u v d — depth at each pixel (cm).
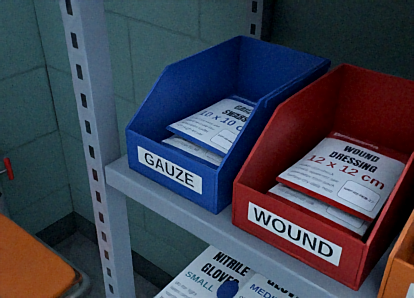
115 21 112.7
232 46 69.9
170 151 54.7
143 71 113.9
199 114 64.3
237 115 63.4
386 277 42.3
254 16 80.7
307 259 47.6
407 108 59.0
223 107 65.6
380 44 74.3
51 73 141.7
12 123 140.0
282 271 48.1
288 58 66.9
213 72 68.6
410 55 72.1
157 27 104.8
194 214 54.4
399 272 41.1
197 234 55.1
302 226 46.1
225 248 52.7
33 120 145.2
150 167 58.6
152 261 151.4
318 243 45.7
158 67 109.8
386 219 43.9
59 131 154.8
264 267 49.7
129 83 119.6
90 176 65.4
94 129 59.5
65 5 52.2
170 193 57.6
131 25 109.6
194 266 85.4
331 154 55.9
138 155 59.2
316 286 45.9
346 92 63.3
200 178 53.1
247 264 51.3
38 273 94.5
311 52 82.5
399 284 41.7
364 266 43.6
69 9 52.0
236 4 88.3
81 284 95.6
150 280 156.8
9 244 101.2
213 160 58.1
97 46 54.6
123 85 121.6
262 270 50.1
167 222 136.0
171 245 139.9
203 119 62.8
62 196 165.9
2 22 127.0
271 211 48.0
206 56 65.9
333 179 51.8
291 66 67.1
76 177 160.4
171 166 55.7
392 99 59.7
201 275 83.7
